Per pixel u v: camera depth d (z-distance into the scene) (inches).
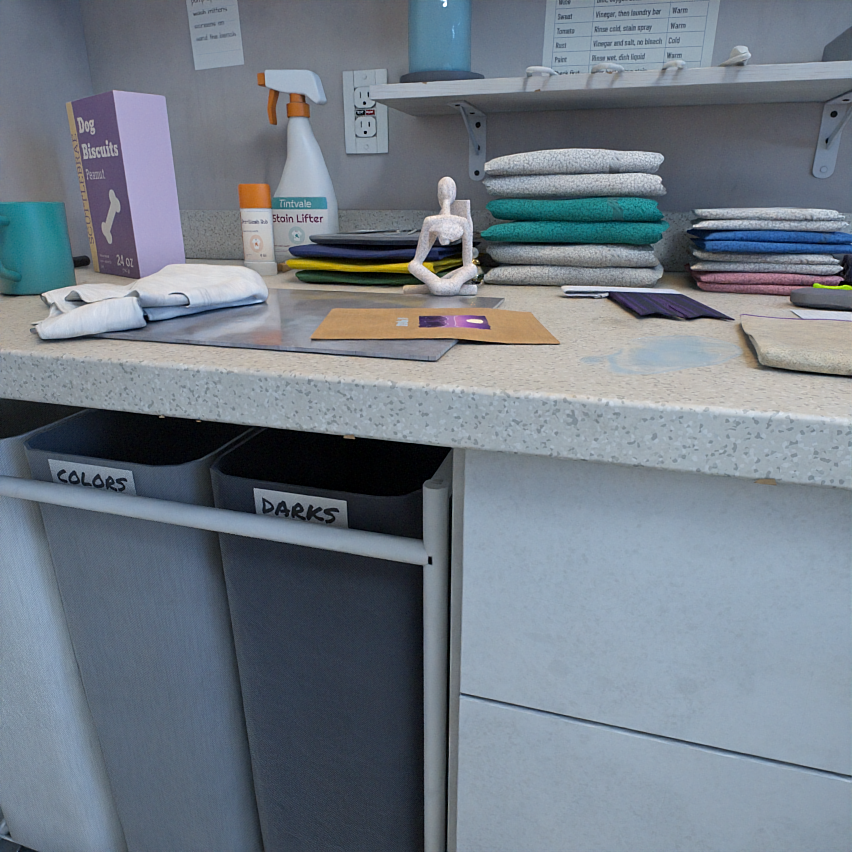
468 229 24.55
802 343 15.92
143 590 24.03
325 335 17.51
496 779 18.33
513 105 31.93
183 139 40.89
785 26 30.01
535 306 23.49
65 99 39.66
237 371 15.12
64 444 26.17
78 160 32.96
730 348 16.93
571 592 15.58
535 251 28.21
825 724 14.76
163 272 23.91
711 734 15.75
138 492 22.44
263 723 24.80
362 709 22.99
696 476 13.74
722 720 15.52
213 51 38.41
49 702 28.66
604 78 26.83
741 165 32.41
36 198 38.39
